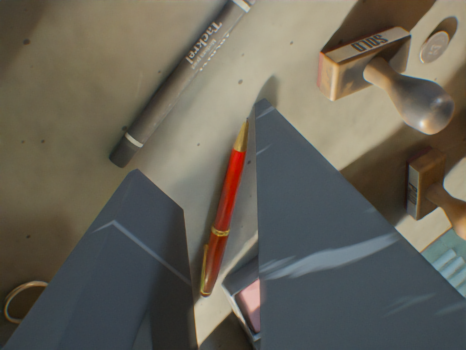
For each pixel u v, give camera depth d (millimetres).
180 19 352
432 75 501
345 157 501
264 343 56
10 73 318
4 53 310
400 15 444
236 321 550
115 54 343
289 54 410
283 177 73
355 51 418
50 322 80
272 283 61
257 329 546
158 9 342
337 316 54
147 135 371
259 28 385
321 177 69
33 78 326
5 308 398
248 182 458
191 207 441
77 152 366
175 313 94
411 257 54
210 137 414
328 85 424
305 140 76
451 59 503
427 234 645
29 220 375
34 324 82
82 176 377
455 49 498
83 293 81
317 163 71
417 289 51
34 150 350
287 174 73
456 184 619
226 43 378
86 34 328
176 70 364
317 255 60
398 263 54
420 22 459
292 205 68
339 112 467
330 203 65
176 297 96
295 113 443
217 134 416
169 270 96
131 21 337
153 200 98
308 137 465
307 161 72
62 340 76
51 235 390
